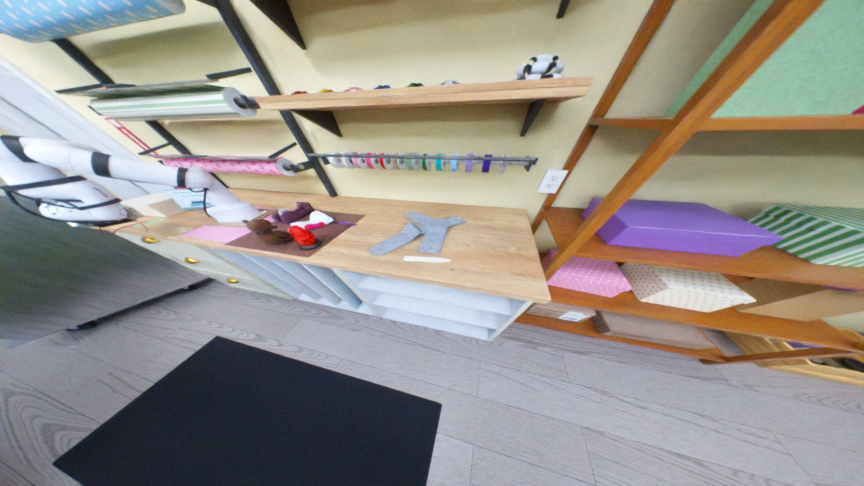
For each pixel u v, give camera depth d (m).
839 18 0.235
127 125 0.996
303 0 0.493
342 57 0.569
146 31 0.629
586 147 0.614
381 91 0.455
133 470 0.703
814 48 0.255
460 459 0.715
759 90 0.292
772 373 0.927
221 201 0.726
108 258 1.047
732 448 0.724
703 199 0.661
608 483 0.661
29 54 0.793
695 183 0.627
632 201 0.634
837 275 0.441
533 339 1.093
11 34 0.597
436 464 0.706
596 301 0.778
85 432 0.800
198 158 0.816
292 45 0.573
